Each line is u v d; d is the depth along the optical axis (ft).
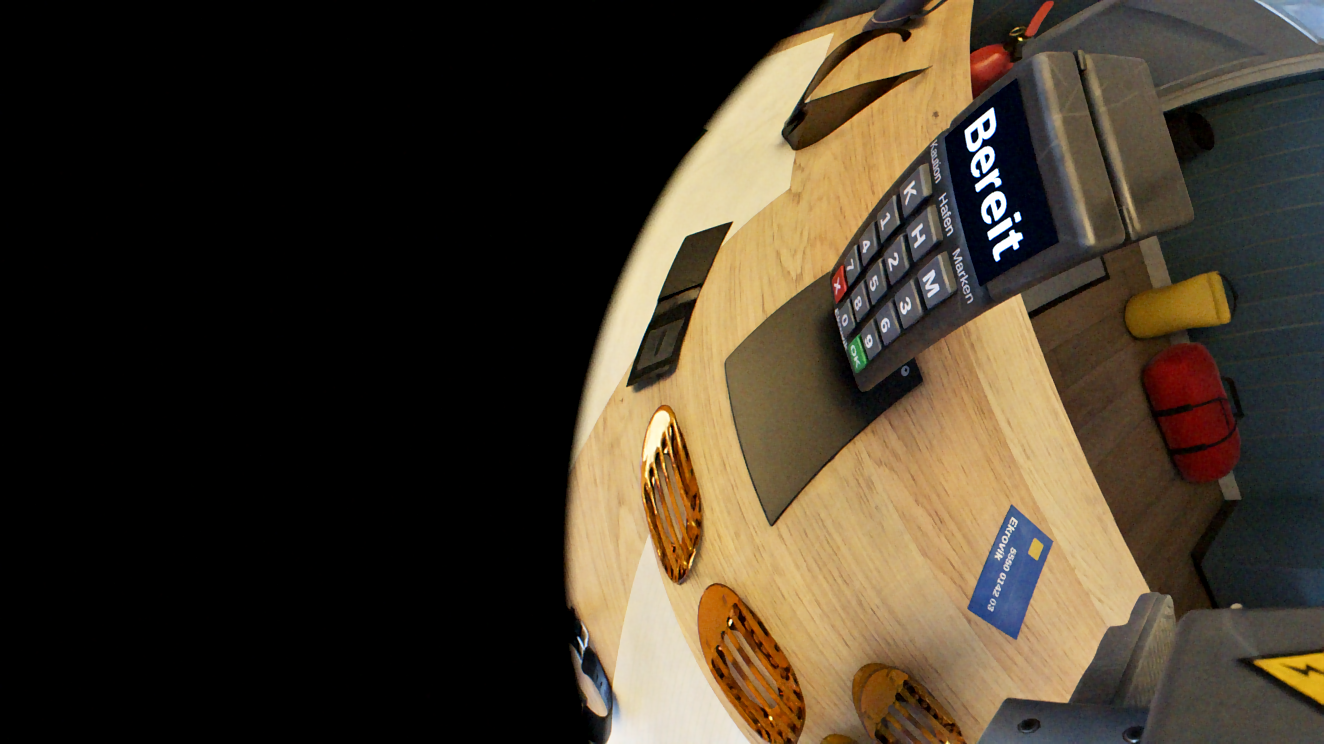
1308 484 7.896
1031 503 1.210
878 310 0.432
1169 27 1.809
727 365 0.280
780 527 0.533
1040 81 0.215
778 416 0.481
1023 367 1.136
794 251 0.361
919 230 0.328
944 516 0.956
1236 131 4.532
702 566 0.295
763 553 0.487
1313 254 5.530
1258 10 1.711
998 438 1.090
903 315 0.412
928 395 0.875
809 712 0.570
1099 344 5.570
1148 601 0.530
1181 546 7.456
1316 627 0.234
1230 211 5.381
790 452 0.530
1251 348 6.678
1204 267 6.028
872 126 0.340
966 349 0.954
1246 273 5.946
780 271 0.347
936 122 0.557
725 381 0.295
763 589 0.485
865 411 0.705
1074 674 1.360
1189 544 7.653
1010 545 1.145
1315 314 6.080
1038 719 0.275
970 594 1.031
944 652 0.951
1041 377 1.200
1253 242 5.618
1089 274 5.173
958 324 0.436
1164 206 0.413
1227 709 0.178
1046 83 0.219
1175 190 0.425
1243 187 5.104
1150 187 0.387
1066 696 1.325
